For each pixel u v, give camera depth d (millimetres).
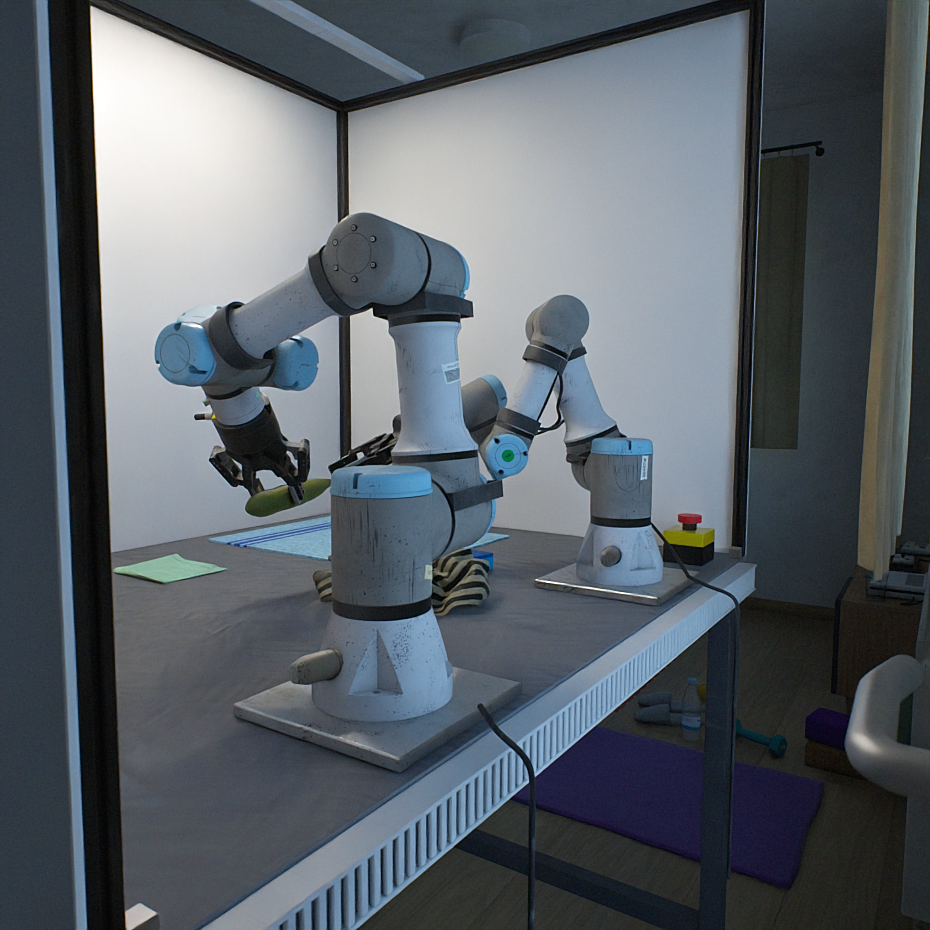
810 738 2518
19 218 347
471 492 773
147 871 471
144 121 1406
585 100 1492
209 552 1401
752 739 2638
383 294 700
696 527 1333
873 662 2762
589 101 1487
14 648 378
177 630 944
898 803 2279
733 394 1380
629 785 2368
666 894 1863
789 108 4029
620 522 1129
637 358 1472
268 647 882
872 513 1271
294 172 1711
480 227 1640
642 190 1443
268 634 930
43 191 336
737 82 1338
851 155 3896
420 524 678
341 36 1472
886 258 1165
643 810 2225
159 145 1434
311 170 1753
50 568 354
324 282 701
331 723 651
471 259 1658
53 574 353
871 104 3833
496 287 1629
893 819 2194
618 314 1487
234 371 782
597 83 1476
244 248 1608
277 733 661
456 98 1649
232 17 3080
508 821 2178
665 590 1091
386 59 1582
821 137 3961
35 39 330
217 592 1123
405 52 3394
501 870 1955
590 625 969
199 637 918
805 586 4161
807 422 4095
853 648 2793
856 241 3912
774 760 2544
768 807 2243
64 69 340
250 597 1096
